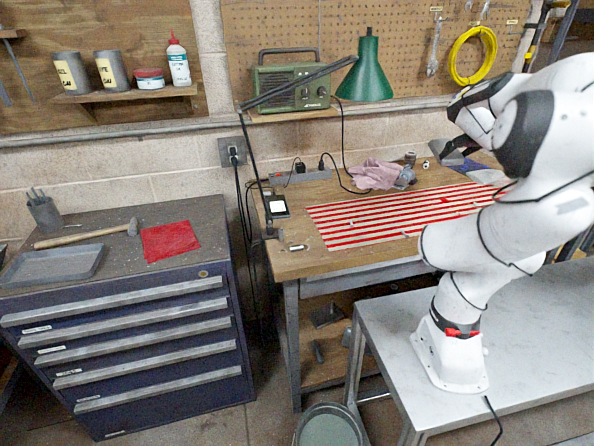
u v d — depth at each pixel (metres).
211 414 1.422
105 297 0.950
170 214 1.215
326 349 1.436
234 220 1.464
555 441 1.306
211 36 1.061
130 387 1.200
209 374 1.264
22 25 0.918
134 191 1.276
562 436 1.320
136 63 1.034
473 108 0.718
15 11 0.899
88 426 1.267
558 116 0.398
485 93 0.635
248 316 1.831
